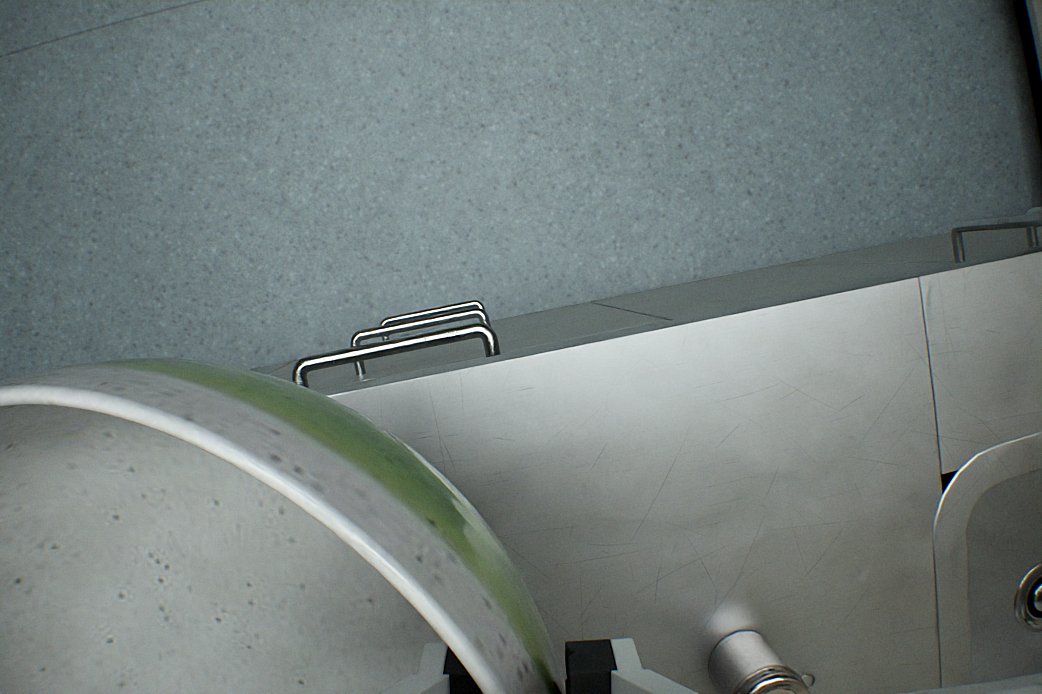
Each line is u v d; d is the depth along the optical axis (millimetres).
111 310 1277
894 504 450
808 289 748
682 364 433
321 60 1268
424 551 143
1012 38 1347
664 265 1337
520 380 428
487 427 429
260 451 137
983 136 1359
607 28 1296
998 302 444
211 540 238
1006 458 452
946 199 1363
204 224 1277
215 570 241
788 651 453
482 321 770
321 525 229
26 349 1271
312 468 140
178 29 1246
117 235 1268
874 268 839
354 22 1266
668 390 434
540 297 1327
